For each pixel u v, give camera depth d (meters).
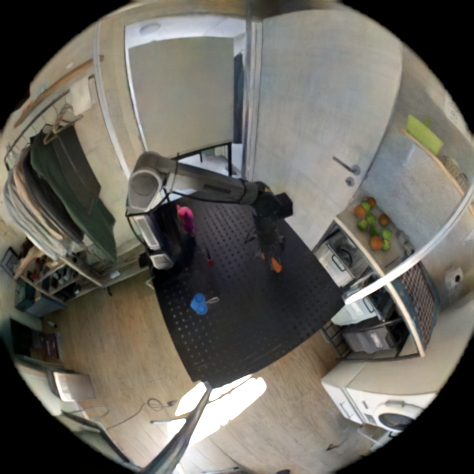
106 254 0.821
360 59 0.201
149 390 0.735
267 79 0.765
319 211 0.976
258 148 1.318
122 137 0.747
